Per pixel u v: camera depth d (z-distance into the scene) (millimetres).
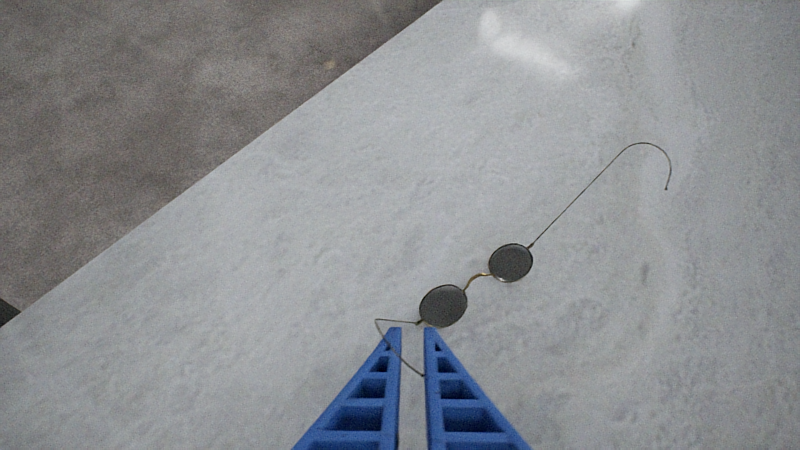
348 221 243
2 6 1395
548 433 197
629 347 218
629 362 215
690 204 262
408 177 260
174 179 1125
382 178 258
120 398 194
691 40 336
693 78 316
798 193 271
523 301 227
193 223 237
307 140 269
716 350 220
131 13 1414
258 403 196
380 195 253
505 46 321
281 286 223
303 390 200
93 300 214
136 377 199
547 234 247
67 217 1056
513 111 290
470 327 219
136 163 1141
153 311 213
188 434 189
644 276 238
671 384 211
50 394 193
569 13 344
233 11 1448
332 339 212
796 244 253
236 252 231
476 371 209
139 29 1381
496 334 218
